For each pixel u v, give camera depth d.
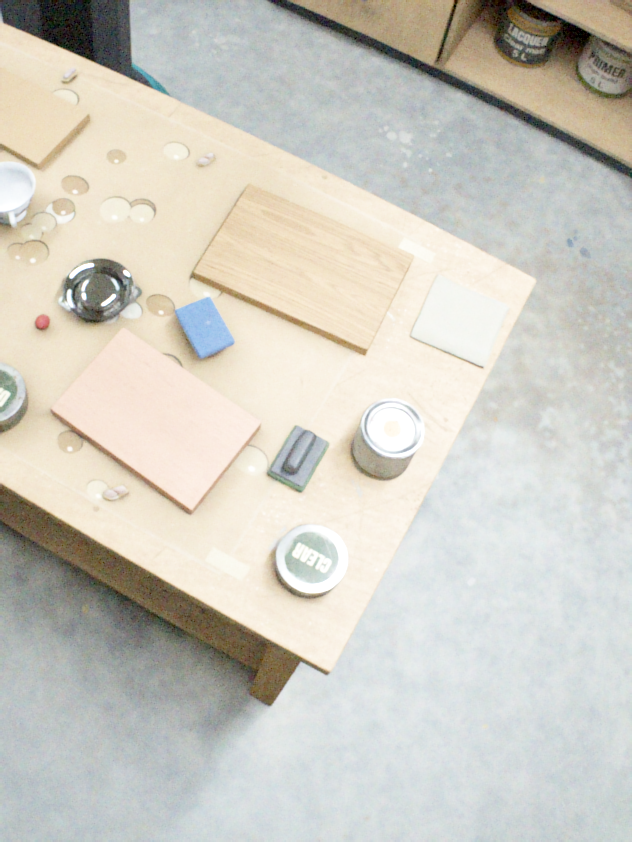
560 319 2.649
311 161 2.758
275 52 2.916
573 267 2.726
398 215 1.641
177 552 1.367
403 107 2.885
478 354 1.534
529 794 2.133
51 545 1.991
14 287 1.499
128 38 2.291
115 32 2.159
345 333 1.512
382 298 1.546
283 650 1.351
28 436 1.405
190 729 2.106
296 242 1.568
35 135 1.600
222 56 2.885
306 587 1.323
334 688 2.182
